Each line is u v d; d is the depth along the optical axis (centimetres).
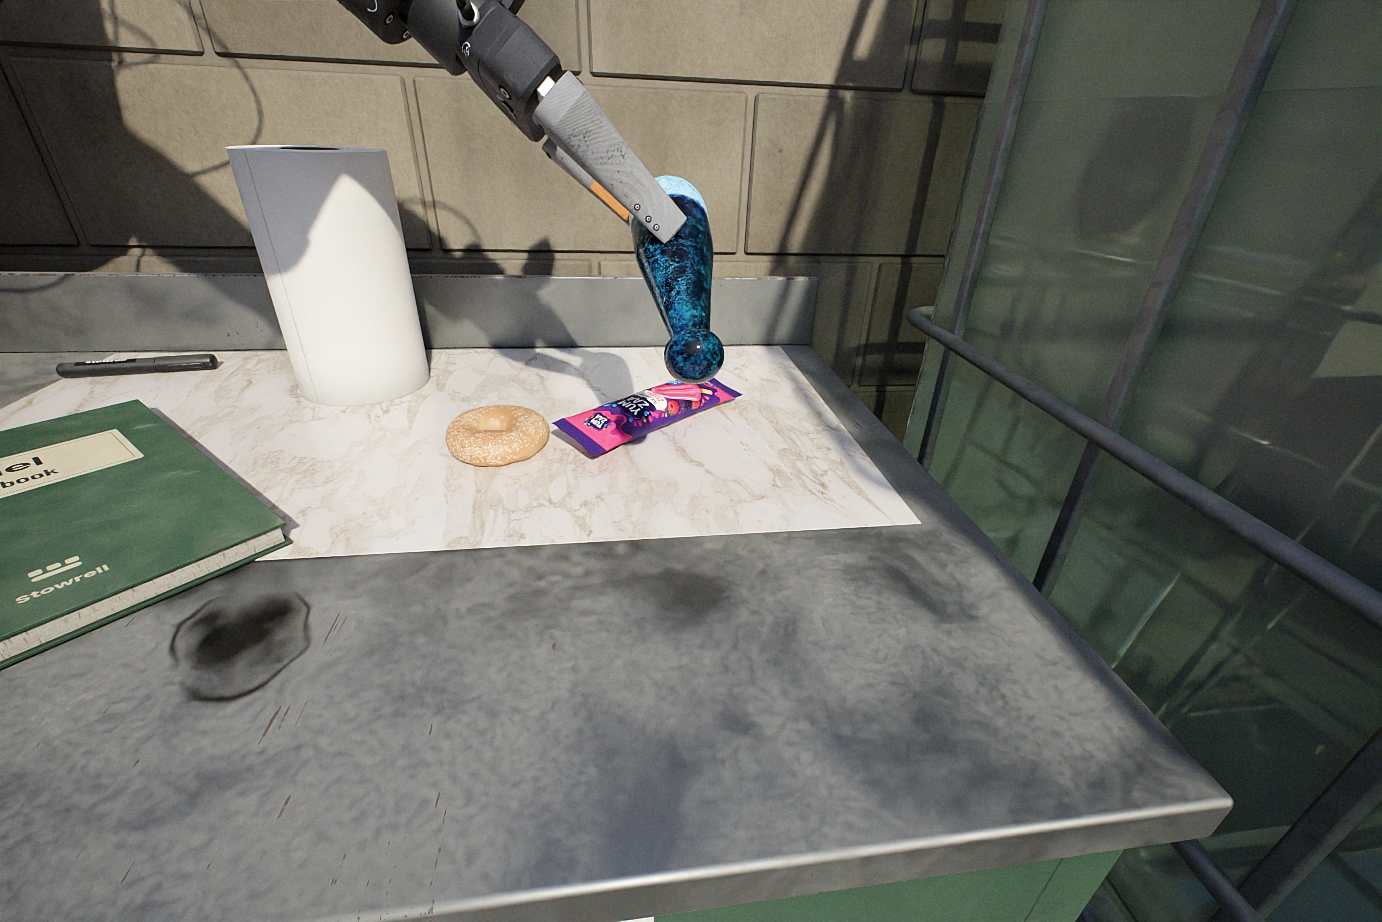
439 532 42.5
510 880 23.5
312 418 57.4
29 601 32.7
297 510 44.2
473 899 22.9
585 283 75.0
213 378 64.9
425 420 57.9
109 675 31.1
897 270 87.4
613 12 68.1
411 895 22.9
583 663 33.0
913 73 75.7
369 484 47.6
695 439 56.5
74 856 23.6
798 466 52.7
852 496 48.7
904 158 80.0
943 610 37.7
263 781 26.6
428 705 30.3
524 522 43.9
